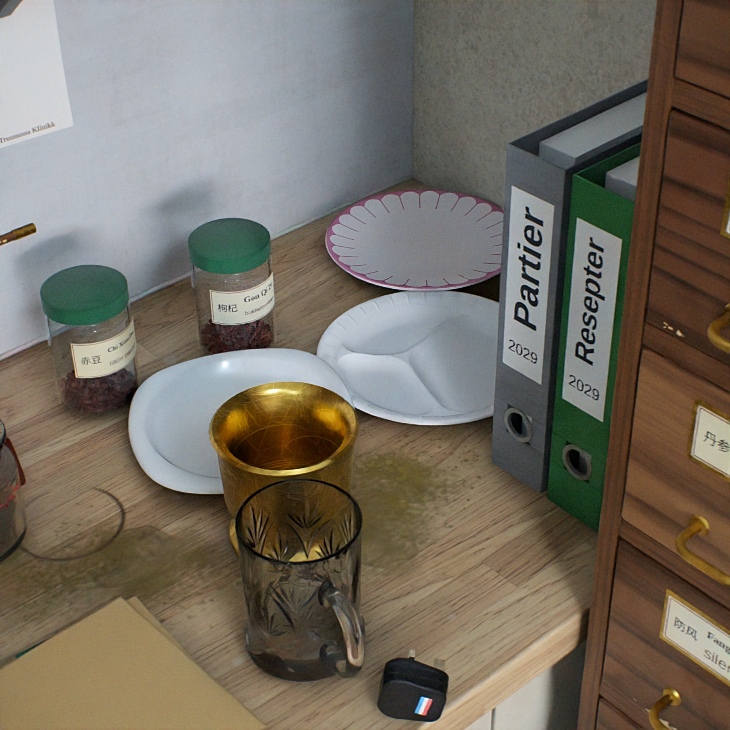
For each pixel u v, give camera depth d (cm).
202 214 153.1
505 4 149.4
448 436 132.3
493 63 154.3
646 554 103.9
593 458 117.9
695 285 89.1
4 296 140.4
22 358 143.2
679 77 83.6
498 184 161.6
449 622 113.3
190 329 147.0
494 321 145.6
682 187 86.7
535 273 114.1
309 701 107.0
